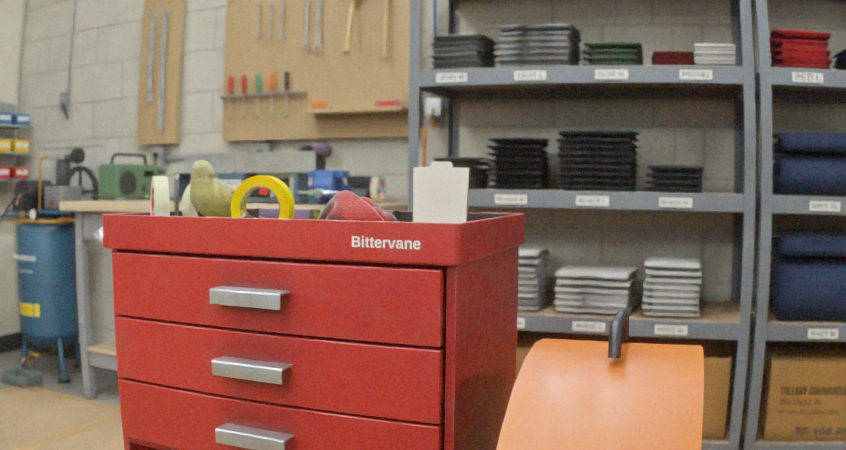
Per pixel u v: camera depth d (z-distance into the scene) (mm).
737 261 2838
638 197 2479
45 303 3427
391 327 1105
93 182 3617
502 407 1395
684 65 2411
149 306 1248
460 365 1122
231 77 3420
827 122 2698
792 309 2360
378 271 1108
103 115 3804
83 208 3089
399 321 1101
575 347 1056
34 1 3985
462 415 1140
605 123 2989
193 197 1371
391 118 3214
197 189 1363
